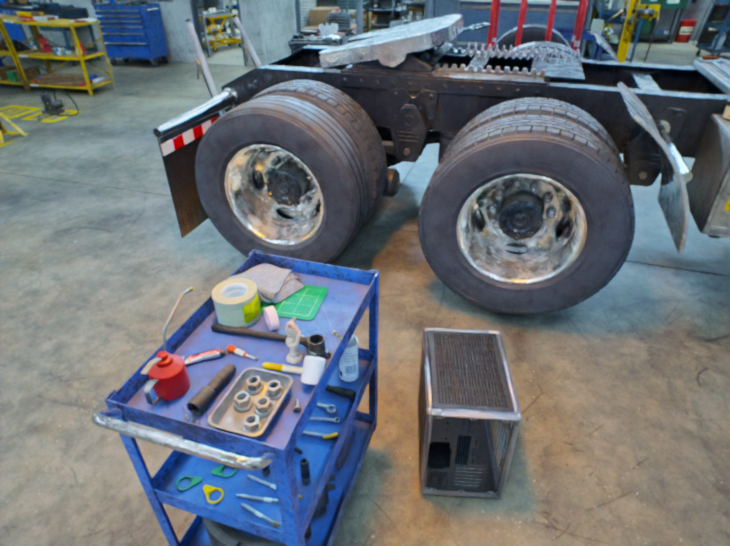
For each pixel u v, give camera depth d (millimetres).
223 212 2883
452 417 1657
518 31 5439
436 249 2571
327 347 1388
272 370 1316
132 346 2635
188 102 6726
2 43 7376
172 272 3229
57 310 2900
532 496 1904
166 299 2983
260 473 1453
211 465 1477
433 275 3178
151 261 3344
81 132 5707
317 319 1494
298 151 2517
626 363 2502
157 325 2779
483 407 1656
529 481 1958
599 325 2752
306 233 2854
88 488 1938
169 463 1446
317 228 2763
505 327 2741
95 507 1871
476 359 1847
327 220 2694
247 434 1103
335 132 2555
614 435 2136
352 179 2553
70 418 2231
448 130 3018
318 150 2475
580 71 2953
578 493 1911
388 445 2101
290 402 1223
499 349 1893
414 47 2815
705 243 3492
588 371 2458
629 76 3210
